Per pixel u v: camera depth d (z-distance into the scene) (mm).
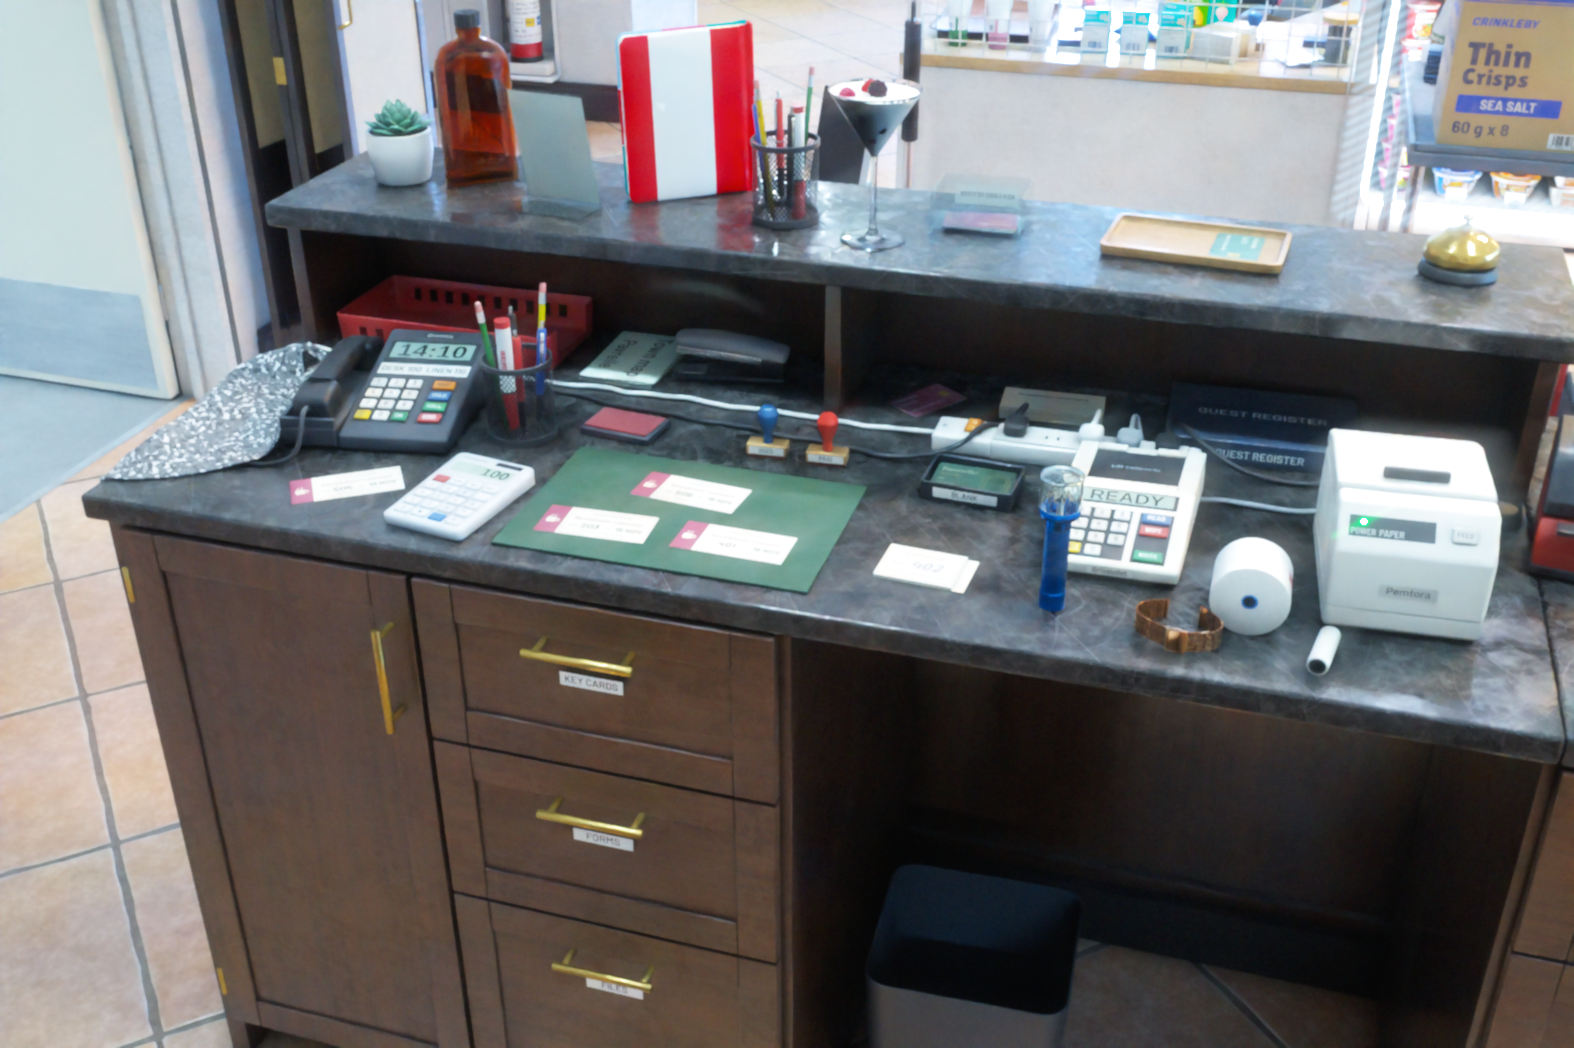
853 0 8220
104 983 2306
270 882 1980
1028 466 1813
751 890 1733
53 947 2369
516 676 1699
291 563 1714
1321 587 1541
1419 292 1723
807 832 1773
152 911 2434
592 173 1961
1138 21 3308
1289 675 1452
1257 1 7220
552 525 1693
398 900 1923
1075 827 2324
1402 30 4963
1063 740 2260
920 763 2355
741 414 1936
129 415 3962
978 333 2013
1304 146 3227
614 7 6046
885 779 2173
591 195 1984
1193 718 2179
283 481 1793
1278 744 2157
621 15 6052
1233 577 1486
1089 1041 2200
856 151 3872
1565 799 1390
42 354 4088
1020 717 2264
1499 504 1691
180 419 1886
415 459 1838
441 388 1899
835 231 1907
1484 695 1423
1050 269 1791
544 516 1711
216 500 1755
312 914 1984
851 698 1893
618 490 1763
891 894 2043
